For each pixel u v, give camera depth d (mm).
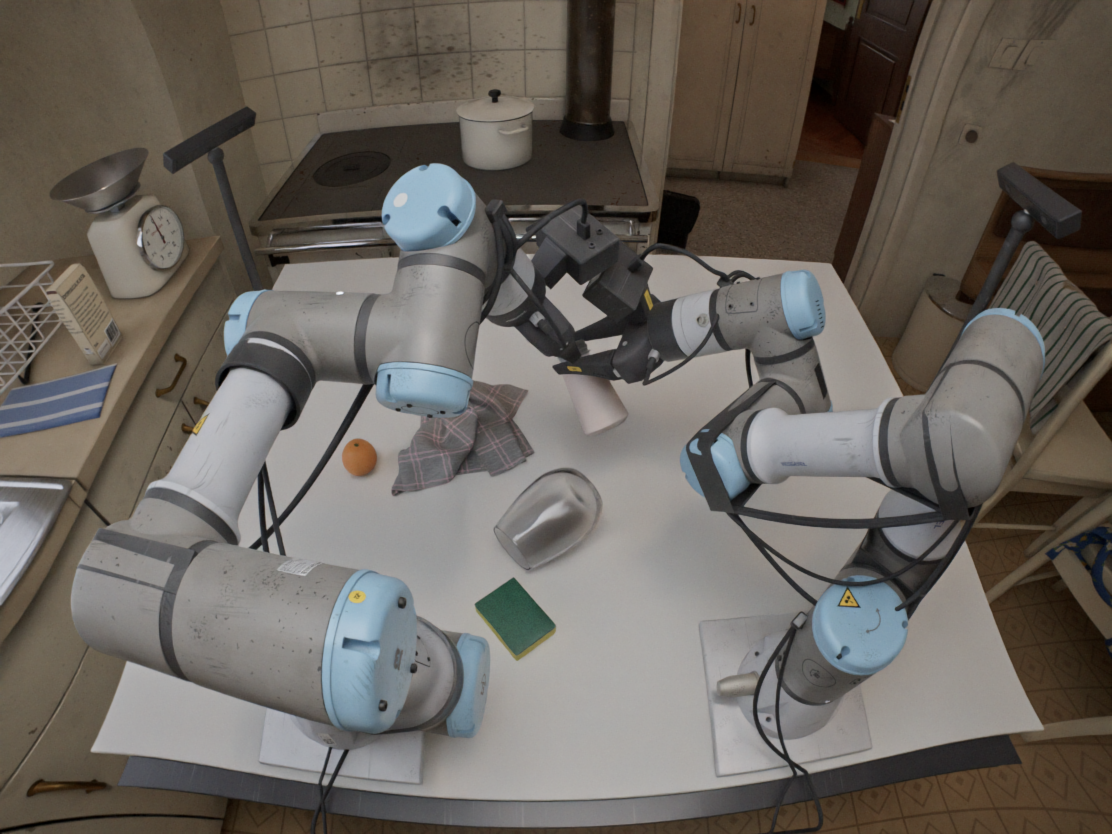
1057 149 1558
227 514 282
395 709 240
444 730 417
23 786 605
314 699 209
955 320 1782
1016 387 311
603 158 1380
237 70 1407
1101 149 1555
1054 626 1369
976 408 292
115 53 1028
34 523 626
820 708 501
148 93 1102
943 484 311
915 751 531
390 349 366
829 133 3845
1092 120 1486
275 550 711
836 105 4016
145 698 555
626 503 773
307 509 756
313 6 1296
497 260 414
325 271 1125
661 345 586
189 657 212
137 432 882
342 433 433
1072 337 1011
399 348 363
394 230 369
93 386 808
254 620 214
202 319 1111
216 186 1410
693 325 555
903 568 429
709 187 3062
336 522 745
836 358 968
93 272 1056
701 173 3106
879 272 1993
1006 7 1267
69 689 663
